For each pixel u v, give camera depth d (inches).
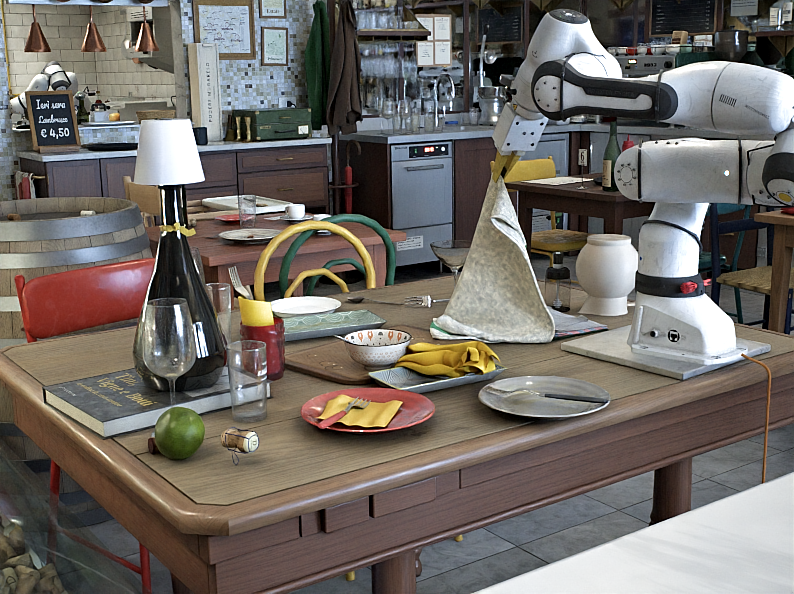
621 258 88.42
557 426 63.66
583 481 68.21
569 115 68.82
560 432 63.71
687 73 64.85
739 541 7.10
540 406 65.75
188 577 56.63
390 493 57.73
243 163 231.10
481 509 63.36
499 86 284.01
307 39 255.48
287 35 251.33
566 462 66.98
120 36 341.69
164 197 66.22
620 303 90.22
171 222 66.41
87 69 363.04
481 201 263.93
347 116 246.11
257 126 233.80
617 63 71.27
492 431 62.29
